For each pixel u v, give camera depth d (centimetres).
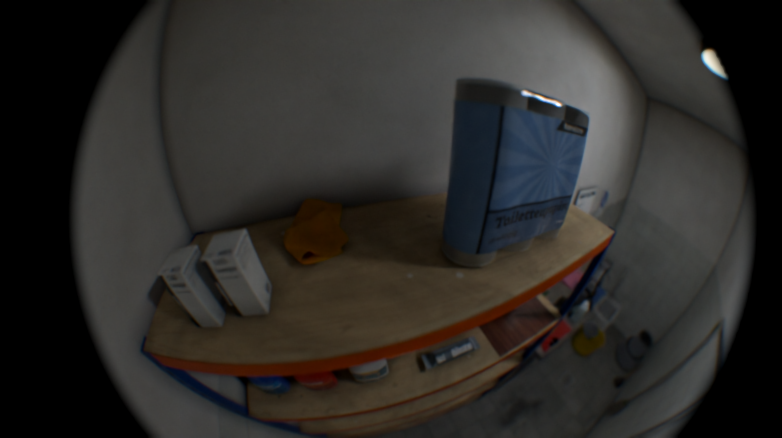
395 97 46.6
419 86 47.0
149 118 17.7
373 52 39.0
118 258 10.0
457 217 33.6
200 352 16.0
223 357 17.1
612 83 70.6
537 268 36.1
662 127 94.4
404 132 51.9
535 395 129.3
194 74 22.8
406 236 44.8
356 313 28.1
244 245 23.2
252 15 22.5
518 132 25.4
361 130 47.9
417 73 45.1
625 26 32.7
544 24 44.8
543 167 30.7
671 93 55.2
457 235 34.9
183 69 20.1
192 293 16.9
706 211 56.4
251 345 20.4
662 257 114.9
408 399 46.8
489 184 28.8
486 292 31.9
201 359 15.1
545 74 55.9
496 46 46.4
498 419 116.1
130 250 14.1
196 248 19.9
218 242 21.2
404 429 114.5
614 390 99.1
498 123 24.4
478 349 61.3
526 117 24.7
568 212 56.4
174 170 30.4
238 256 20.8
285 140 42.0
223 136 34.5
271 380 37.3
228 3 16.9
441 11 37.2
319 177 49.6
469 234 33.5
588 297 121.4
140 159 17.3
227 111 32.3
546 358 162.1
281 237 42.6
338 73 39.1
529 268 36.3
